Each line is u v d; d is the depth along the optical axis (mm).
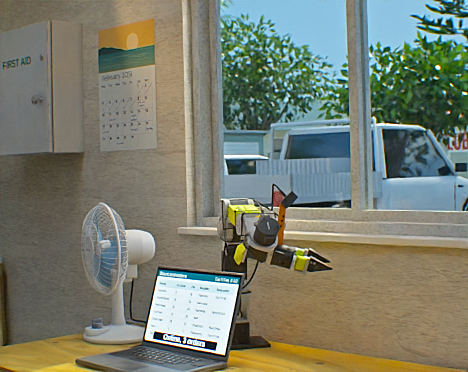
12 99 3038
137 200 2794
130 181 2816
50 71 2882
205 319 2153
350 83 2235
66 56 2927
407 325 2084
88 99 2963
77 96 2962
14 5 3291
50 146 2885
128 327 2455
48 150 2884
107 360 2111
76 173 3028
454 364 1992
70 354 2255
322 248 2265
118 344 2382
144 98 2747
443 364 2013
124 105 2820
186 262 2640
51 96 2887
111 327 2448
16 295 3351
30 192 3246
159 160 2710
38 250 3223
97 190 2944
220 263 2536
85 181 2992
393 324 2113
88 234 2435
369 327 2165
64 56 2921
